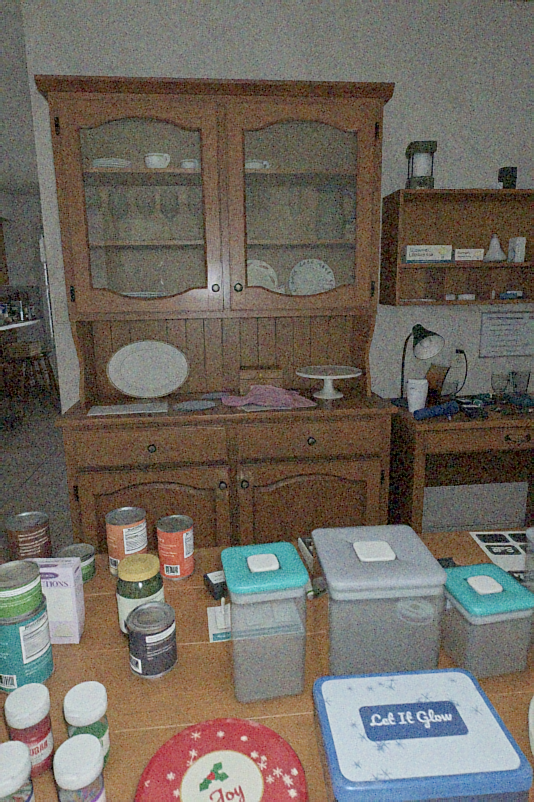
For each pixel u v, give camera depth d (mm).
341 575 673
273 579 658
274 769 577
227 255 1977
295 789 554
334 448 2036
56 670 751
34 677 713
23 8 2006
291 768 578
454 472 2579
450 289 2392
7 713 567
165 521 1002
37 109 2083
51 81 1774
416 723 574
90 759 506
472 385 2521
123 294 1955
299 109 1877
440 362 2480
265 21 2101
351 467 2060
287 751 599
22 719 564
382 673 647
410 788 503
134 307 1962
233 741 613
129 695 703
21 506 3167
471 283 2364
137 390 2274
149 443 1956
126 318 1987
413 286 2371
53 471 3769
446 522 2663
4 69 2771
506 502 2674
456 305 2429
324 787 570
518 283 2347
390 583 661
